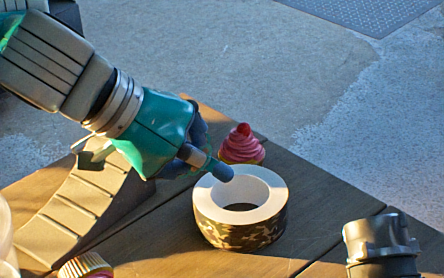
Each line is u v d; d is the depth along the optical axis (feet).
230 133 3.577
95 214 3.365
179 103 2.279
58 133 8.765
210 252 3.261
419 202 7.412
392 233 2.777
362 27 10.187
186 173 2.416
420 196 7.479
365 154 8.058
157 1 11.237
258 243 3.226
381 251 2.758
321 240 3.268
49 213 3.445
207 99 9.087
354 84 9.123
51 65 2.081
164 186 3.625
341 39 9.987
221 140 3.877
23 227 3.418
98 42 10.385
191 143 2.417
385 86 9.046
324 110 8.741
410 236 3.245
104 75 2.190
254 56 9.791
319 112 8.717
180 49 10.066
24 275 3.231
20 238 3.369
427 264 3.111
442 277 3.049
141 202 3.530
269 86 9.214
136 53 10.069
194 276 3.158
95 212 3.371
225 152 3.564
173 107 2.264
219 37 10.246
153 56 9.974
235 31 10.346
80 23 9.127
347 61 9.545
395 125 8.423
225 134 3.914
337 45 9.871
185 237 3.344
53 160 8.369
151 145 2.239
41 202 3.599
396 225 2.794
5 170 8.293
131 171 3.392
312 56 9.695
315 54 9.729
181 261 3.231
